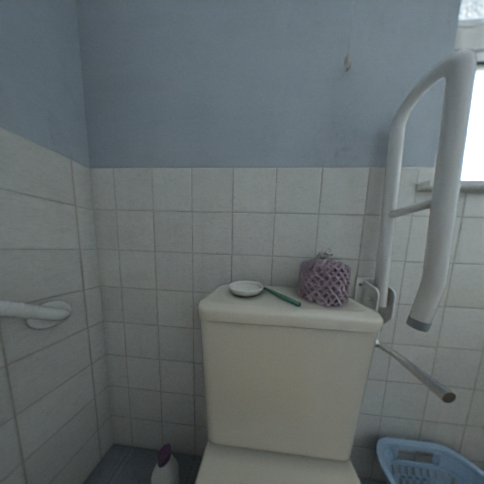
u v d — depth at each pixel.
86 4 0.407
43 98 0.357
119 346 0.516
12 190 0.316
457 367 0.436
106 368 0.530
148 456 0.537
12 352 0.324
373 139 0.391
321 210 0.415
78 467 0.457
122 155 0.446
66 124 0.400
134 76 0.419
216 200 0.434
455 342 0.428
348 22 0.367
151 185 0.444
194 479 0.488
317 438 0.291
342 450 0.291
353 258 0.423
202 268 0.461
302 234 0.427
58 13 0.377
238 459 0.296
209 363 0.284
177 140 0.429
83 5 0.408
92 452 0.495
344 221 0.414
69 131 0.407
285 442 0.298
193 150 0.429
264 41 0.385
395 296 0.365
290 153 0.410
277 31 0.380
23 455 0.346
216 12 0.386
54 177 0.378
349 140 0.396
